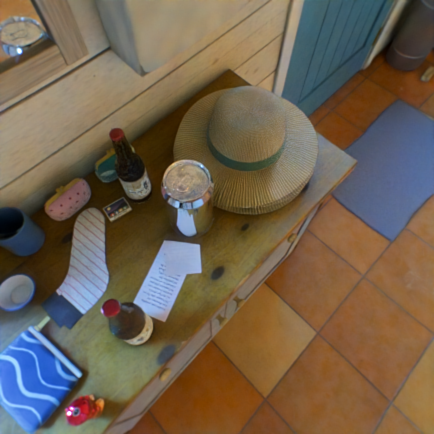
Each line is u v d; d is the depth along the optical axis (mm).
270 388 1411
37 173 782
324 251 1656
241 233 829
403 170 1847
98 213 843
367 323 1521
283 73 1338
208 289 771
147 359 712
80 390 689
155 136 947
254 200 819
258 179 830
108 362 709
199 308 754
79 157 843
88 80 720
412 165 1860
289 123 902
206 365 1443
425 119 1984
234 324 1511
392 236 1685
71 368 691
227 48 999
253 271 795
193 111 928
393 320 1529
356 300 1561
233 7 759
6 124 654
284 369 1440
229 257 803
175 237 823
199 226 756
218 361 1449
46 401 665
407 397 1411
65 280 775
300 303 1552
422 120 1981
